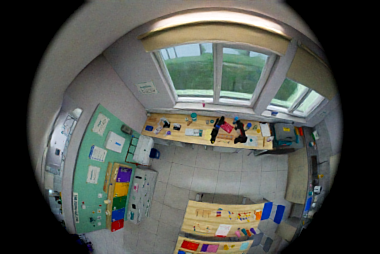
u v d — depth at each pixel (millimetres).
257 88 1009
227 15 347
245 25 363
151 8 175
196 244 676
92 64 671
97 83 853
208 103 1618
